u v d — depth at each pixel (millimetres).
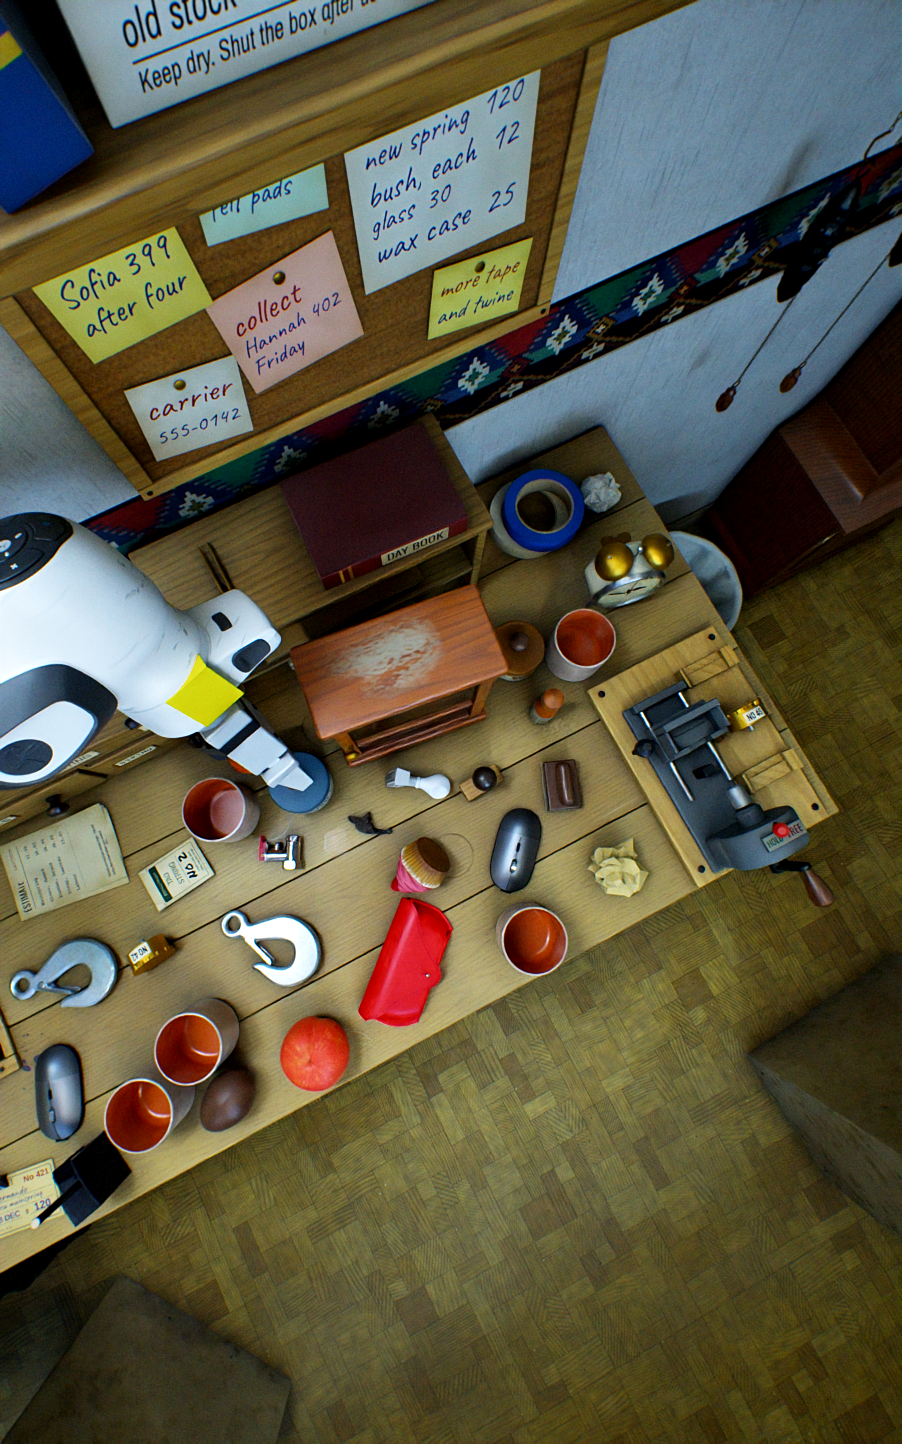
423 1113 1492
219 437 595
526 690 888
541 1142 1482
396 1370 1407
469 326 627
